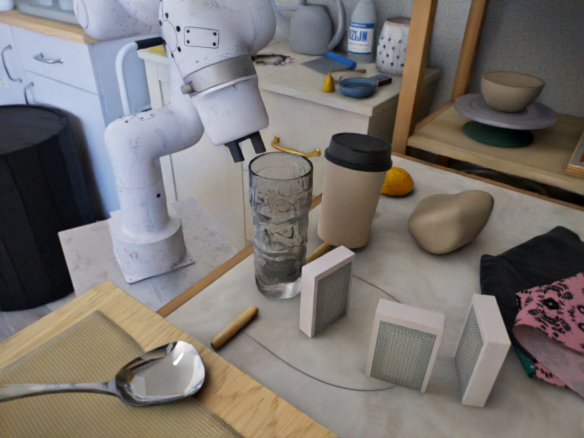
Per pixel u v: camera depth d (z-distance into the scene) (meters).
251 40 0.468
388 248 0.629
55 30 1.411
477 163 0.857
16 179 1.335
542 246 0.613
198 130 0.764
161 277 0.811
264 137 1.170
